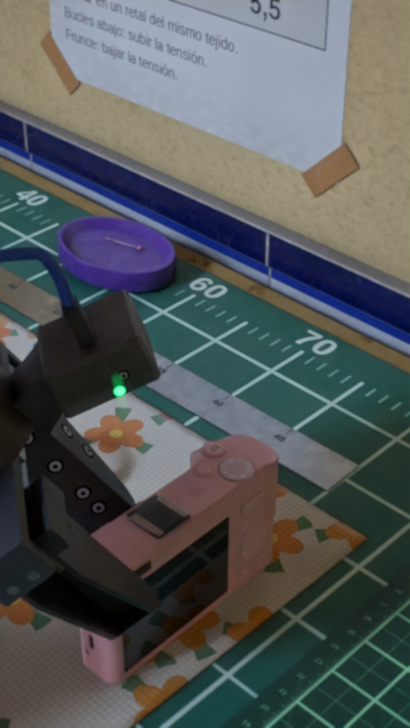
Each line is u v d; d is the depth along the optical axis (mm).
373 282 798
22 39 988
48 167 1021
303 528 639
